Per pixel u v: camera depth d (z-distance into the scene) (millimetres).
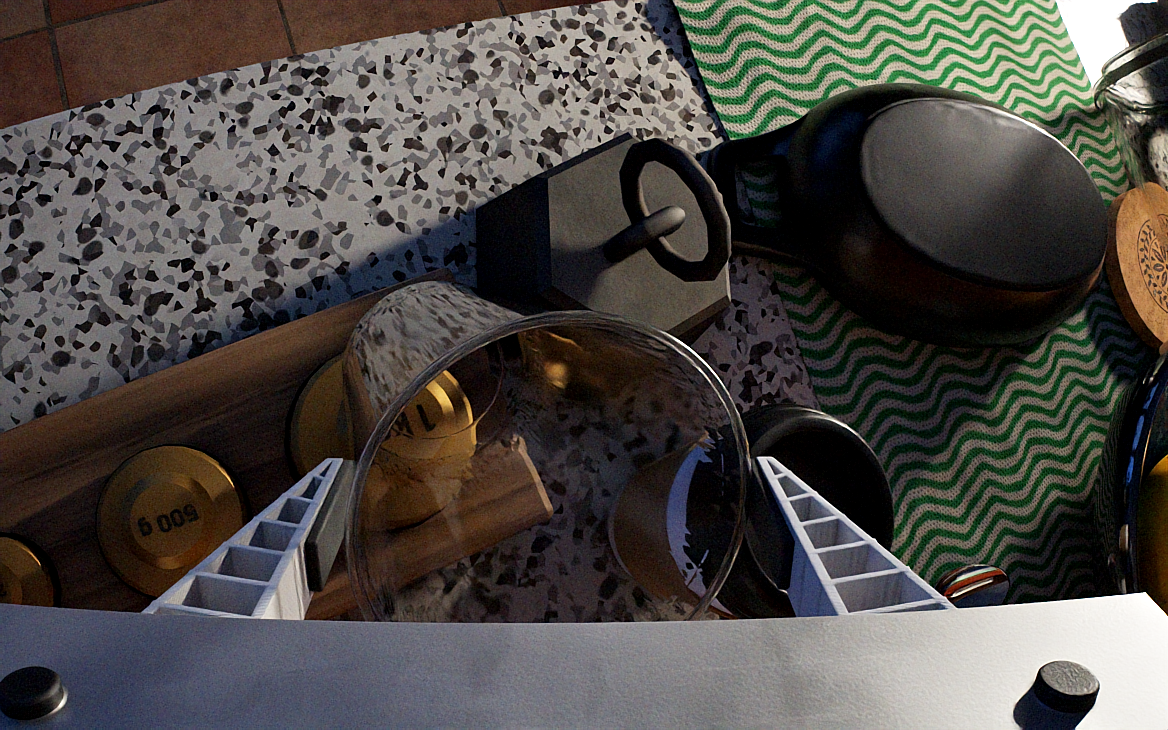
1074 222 404
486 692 81
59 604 261
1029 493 428
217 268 328
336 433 276
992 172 391
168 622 89
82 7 1211
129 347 313
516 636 89
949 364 423
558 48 386
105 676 80
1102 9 520
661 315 319
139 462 261
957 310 384
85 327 309
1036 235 393
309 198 343
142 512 241
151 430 273
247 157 337
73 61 1196
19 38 1175
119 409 271
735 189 392
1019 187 395
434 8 1383
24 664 80
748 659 85
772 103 416
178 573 259
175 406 276
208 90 336
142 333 316
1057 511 433
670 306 321
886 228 366
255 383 285
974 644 86
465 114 368
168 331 319
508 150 371
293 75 348
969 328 393
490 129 370
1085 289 408
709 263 289
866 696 79
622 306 315
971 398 425
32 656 82
